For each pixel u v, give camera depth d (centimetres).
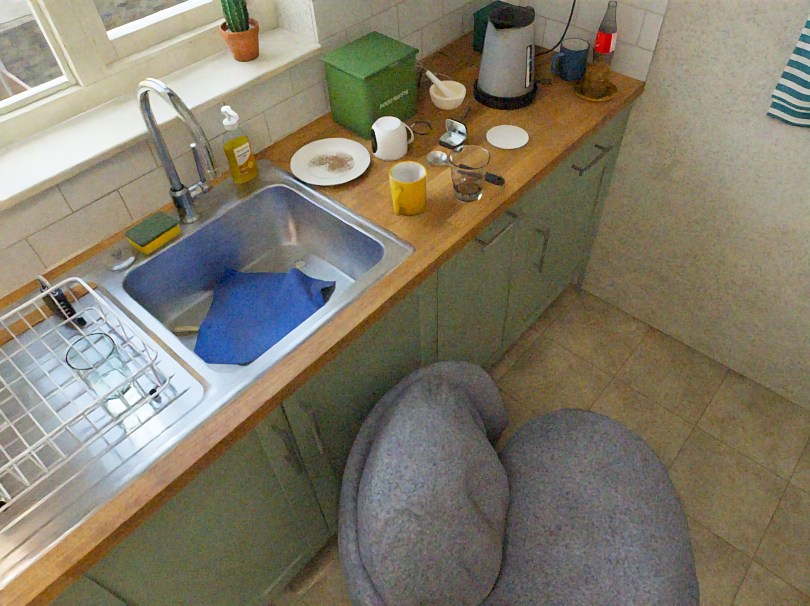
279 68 140.4
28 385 103.6
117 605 99.2
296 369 104.7
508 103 159.2
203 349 129.0
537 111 160.3
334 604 162.2
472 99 165.0
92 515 87.7
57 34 116.4
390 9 161.7
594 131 157.9
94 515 87.7
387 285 118.0
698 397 204.3
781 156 157.8
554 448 140.4
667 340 221.0
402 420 112.5
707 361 214.4
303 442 121.6
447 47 186.2
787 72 138.2
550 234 179.5
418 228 129.2
